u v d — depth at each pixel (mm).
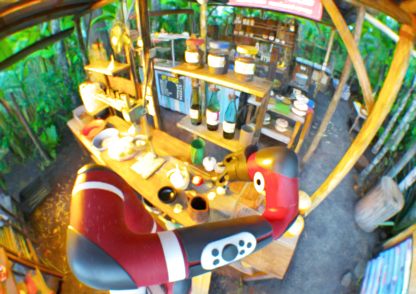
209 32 4201
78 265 144
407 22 187
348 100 4287
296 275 1234
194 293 629
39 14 725
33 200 1652
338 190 1957
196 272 210
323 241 1463
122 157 1305
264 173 376
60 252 1253
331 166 2305
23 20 613
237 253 236
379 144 2162
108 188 253
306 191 2003
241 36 3709
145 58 1154
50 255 1178
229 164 524
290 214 322
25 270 779
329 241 1446
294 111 1980
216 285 1244
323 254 1346
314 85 4296
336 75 5187
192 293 629
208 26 4093
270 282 1224
